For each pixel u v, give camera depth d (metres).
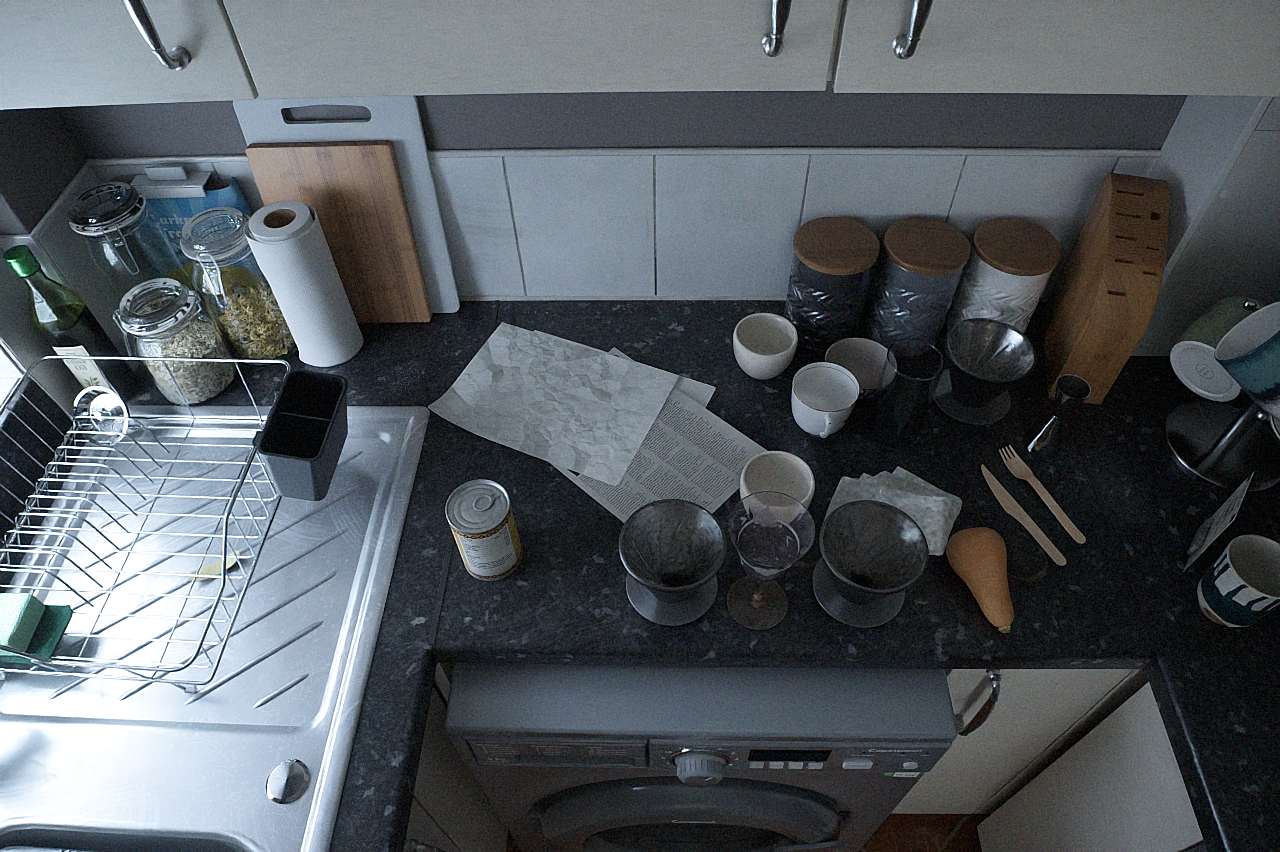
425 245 1.206
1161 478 1.062
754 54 0.677
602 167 1.123
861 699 0.957
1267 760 0.834
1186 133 1.021
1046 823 1.218
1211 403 1.120
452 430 1.146
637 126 1.081
